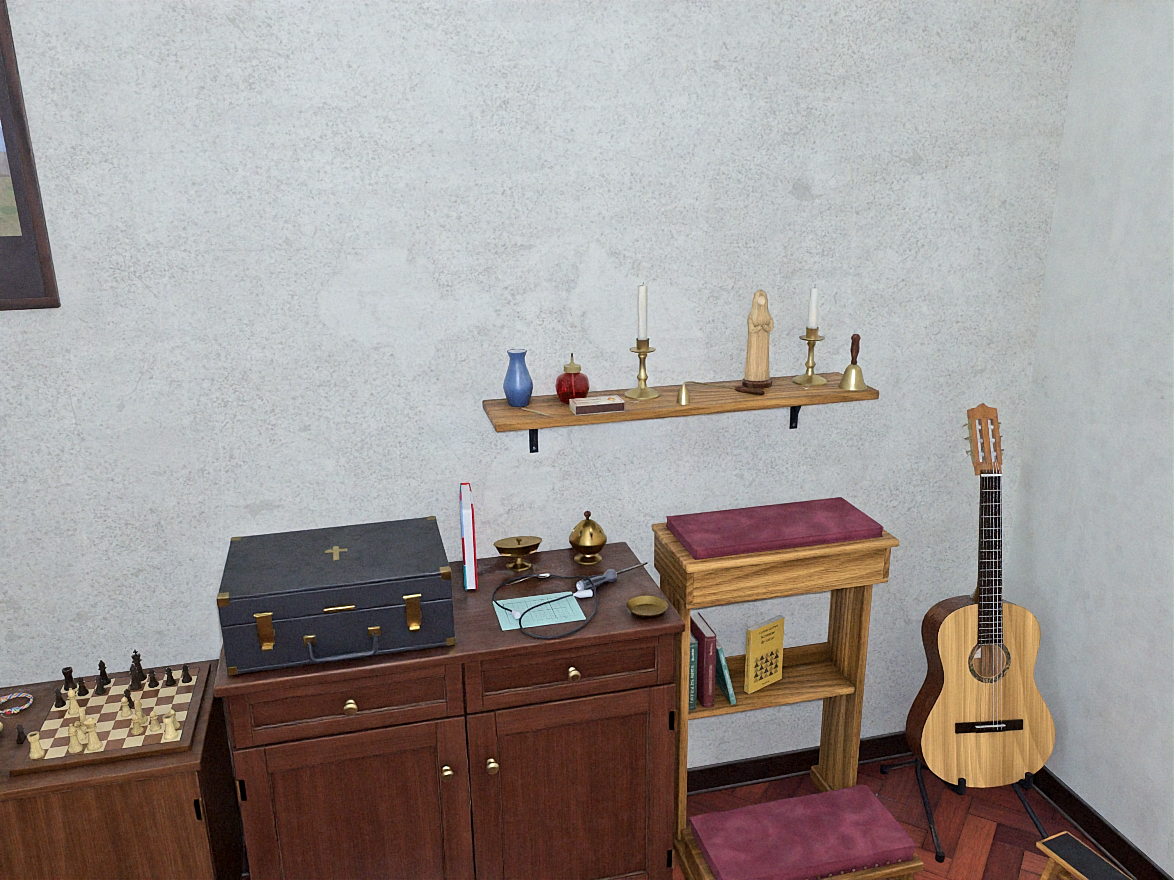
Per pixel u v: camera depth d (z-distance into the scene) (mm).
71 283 1988
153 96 1926
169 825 1951
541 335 2264
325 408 2191
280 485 2217
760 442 2489
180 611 2246
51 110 1890
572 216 2201
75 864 1926
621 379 2345
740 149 2251
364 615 1906
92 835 1917
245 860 2465
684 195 2250
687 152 2222
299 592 1860
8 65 1836
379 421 2230
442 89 2054
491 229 2165
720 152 2241
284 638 1879
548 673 2036
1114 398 2356
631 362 2339
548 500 2391
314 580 1890
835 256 2389
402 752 2006
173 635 2258
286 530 2251
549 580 2260
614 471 2412
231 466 2177
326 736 1948
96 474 2111
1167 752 2294
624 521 2460
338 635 1905
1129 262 2275
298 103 1994
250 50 1944
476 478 2328
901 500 2649
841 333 2455
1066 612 2584
